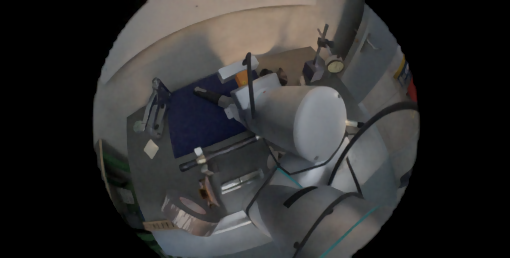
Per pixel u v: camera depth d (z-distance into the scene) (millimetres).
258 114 241
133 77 430
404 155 968
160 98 440
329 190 140
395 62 2089
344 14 546
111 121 503
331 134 179
